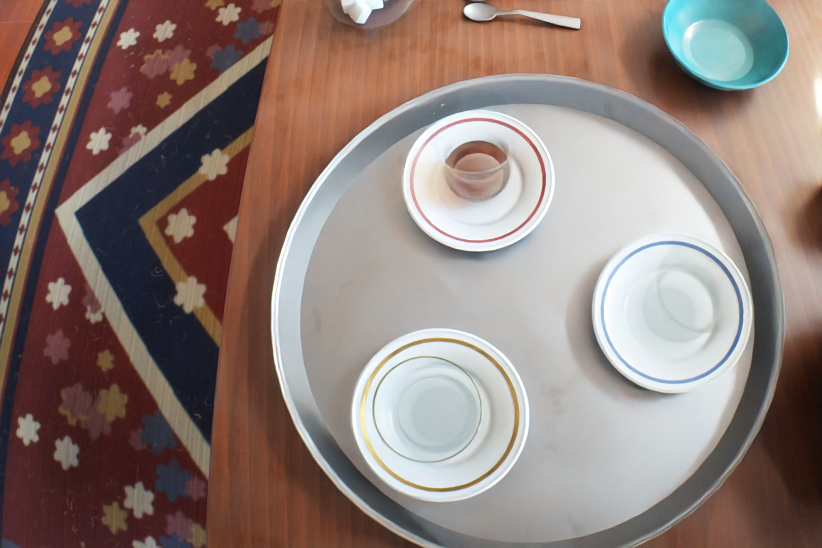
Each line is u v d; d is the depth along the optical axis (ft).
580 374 1.198
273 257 1.374
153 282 2.619
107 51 3.552
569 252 1.388
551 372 1.202
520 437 1.065
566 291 1.325
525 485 1.038
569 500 1.014
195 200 2.932
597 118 1.629
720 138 1.596
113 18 3.733
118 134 3.163
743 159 1.552
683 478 1.032
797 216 1.437
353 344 1.235
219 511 0.963
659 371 1.162
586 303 1.305
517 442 1.058
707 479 0.987
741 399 1.136
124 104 3.298
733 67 1.725
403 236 1.412
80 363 2.291
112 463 1.995
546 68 1.751
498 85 1.622
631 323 1.255
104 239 2.741
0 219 2.730
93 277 2.596
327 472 0.979
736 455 0.998
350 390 1.166
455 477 1.020
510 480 1.045
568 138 1.590
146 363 2.346
